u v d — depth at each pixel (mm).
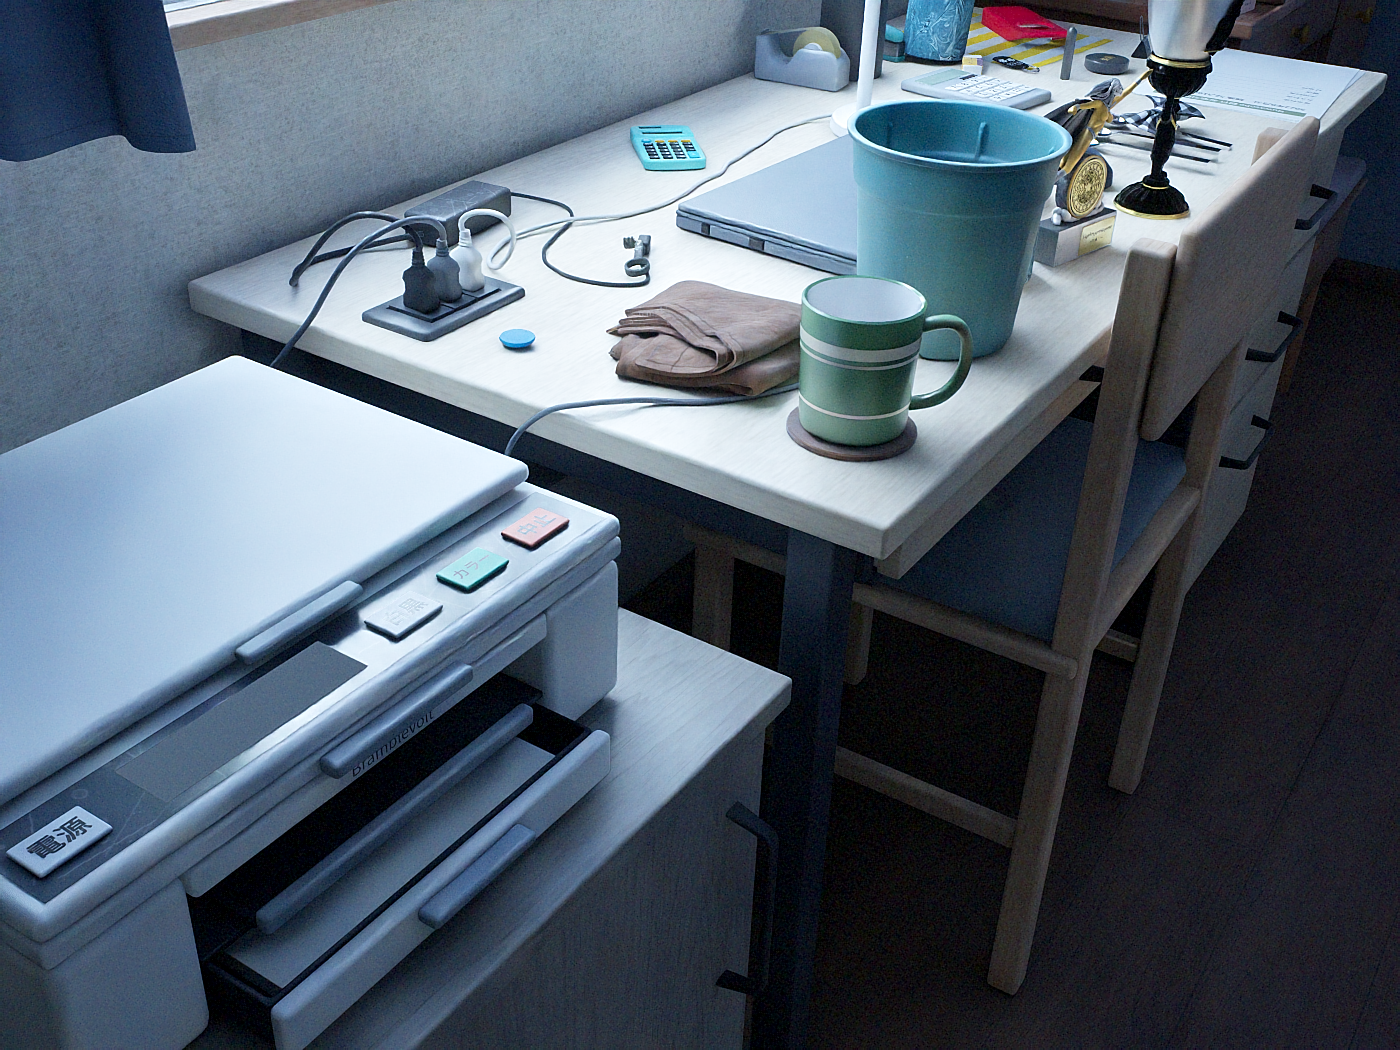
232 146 1217
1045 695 1339
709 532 1468
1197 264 1116
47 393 1143
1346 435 2633
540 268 1257
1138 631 1979
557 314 1175
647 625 1024
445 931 780
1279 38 2309
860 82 1617
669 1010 1005
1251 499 2425
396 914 735
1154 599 1661
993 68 1884
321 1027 705
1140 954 1579
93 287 1148
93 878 622
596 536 870
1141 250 1119
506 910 794
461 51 1408
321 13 1223
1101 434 1199
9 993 645
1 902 611
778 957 1169
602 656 919
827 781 1092
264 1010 689
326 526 832
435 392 1093
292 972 721
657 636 1013
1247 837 1739
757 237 1298
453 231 1284
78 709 688
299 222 1304
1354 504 2422
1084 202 1304
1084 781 1813
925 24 1865
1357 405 2738
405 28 1338
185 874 669
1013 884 1456
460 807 824
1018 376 1106
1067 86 1821
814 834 1105
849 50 1787
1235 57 1967
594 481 1154
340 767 711
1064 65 1839
